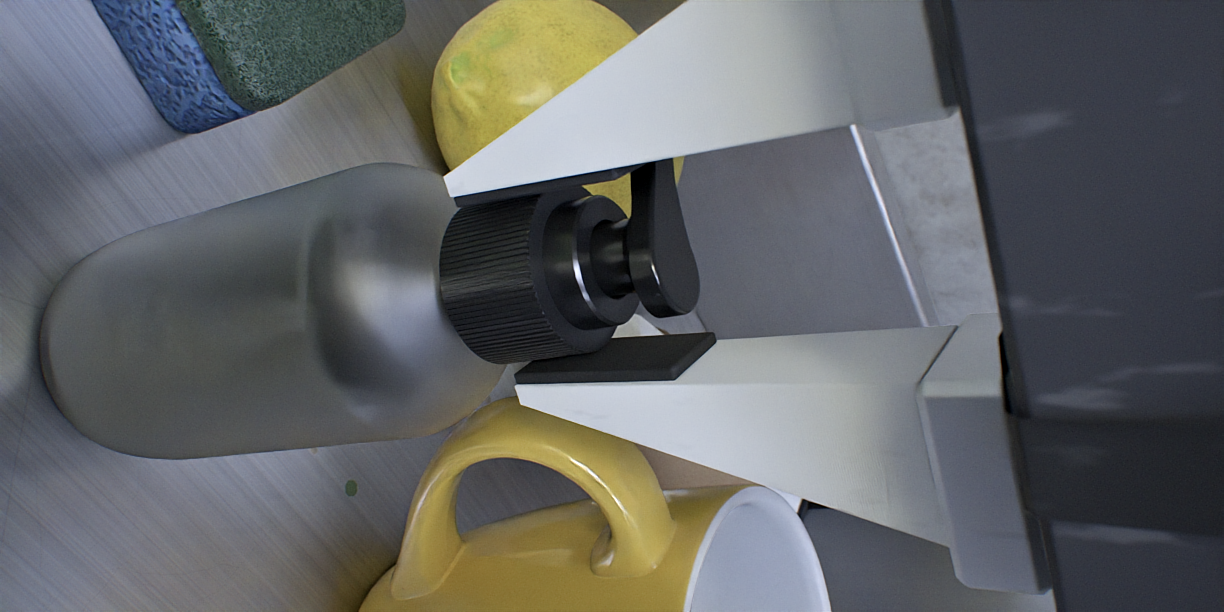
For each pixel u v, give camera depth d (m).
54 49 0.216
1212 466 0.087
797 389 0.134
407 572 0.240
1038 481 0.097
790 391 0.135
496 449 0.201
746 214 0.415
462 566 0.242
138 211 0.227
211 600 0.229
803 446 0.137
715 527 0.214
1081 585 0.100
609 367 0.156
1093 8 0.080
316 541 0.257
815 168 0.390
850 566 0.475
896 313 0.424
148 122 0.233
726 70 0.122
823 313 0.437
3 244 0.201
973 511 0.123
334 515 0.263
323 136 0.279
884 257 0.407
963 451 0.121
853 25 0.108
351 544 0.267
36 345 0.203
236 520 0.238
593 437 0.200
